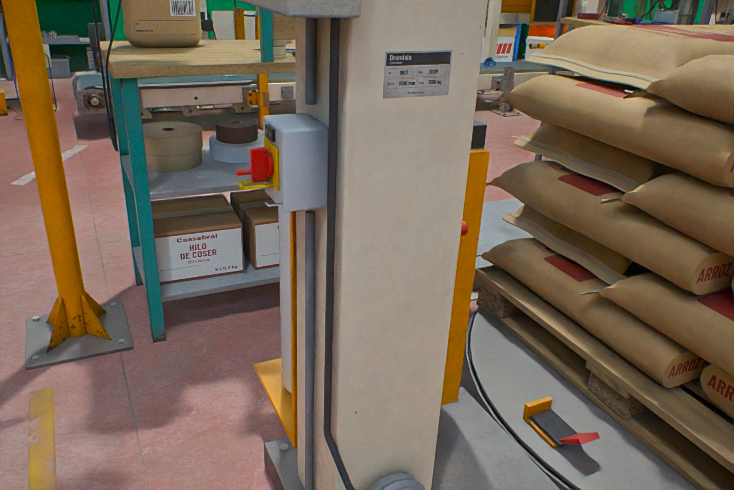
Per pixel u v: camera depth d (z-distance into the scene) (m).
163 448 1.582
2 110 4.382
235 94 4.252
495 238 2.750
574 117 1.634
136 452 1.566
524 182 1.857
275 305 2.239
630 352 1.578
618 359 1.646
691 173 1.375
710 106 1.293
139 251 2.221
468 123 0.977
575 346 1.703
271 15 1.728
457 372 1.555
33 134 1.704
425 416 1.210
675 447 1.530
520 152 4.157
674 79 1.343
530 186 1.834
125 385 1.799
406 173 0.964
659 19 2.919
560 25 3.176
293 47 2.068
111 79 1.999
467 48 0.922
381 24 0.849
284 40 1.846
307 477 1.285
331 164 0.918
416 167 0.968
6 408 1.689
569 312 1.765
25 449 1.558
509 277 2.041
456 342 1.510
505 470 1.472
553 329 1.776
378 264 1.012
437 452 1.516
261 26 1.739
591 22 2.992
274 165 0.960
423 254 1.044
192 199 2.208
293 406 1.371
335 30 0.839
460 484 1.427
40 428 1.626
